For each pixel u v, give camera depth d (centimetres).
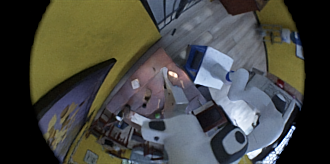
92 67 18.1
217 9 101.2
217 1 94.1
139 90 71.4
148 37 54.6
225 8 97.3
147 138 13.7
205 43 127.4
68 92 9.3
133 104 77.9
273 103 13.7
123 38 24.5
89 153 125.0
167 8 105.0
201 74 76.9
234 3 68.9
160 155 265.7
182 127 12.7
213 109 104.1
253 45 122.6
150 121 13.6
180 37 124.0
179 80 68.3
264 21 71.5
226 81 54.2
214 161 6.4
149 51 131.7
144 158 242.4
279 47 61.0
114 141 129.9
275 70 103.3
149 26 35.1
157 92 72.4
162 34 121.8
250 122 280.6
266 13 50.4
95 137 210.6
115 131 233.9
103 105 179.2
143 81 68.0
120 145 136.1
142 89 71.0
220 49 130.7
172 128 12.7
